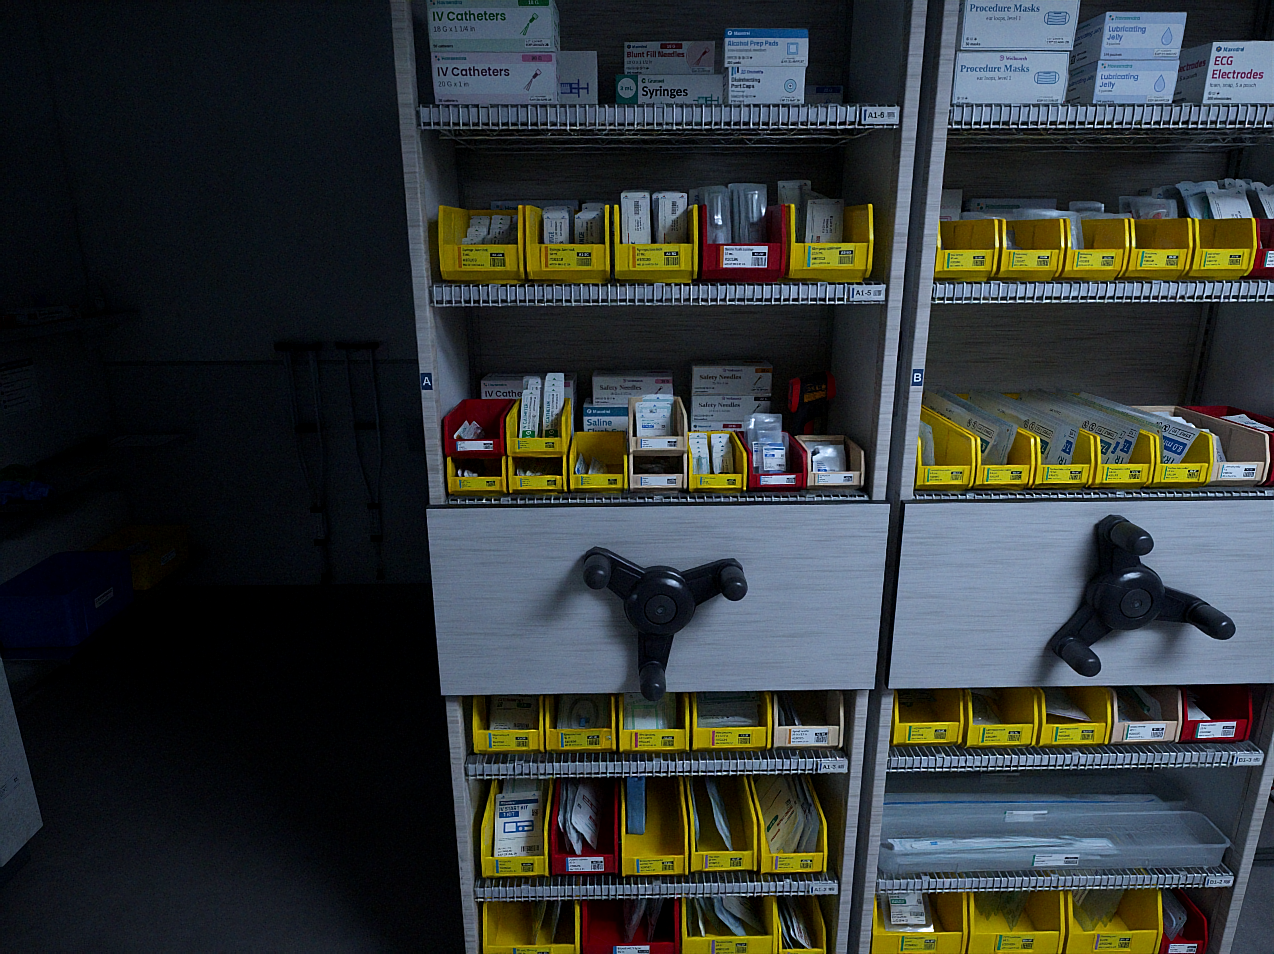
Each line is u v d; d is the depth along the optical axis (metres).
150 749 2.944
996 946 1.800
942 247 1.604
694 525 1.454
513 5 1.274
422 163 1.338
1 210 3.149
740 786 1.906
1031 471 1.481
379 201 3.583
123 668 3.499
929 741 1.653
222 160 3.523
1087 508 1.461
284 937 2.151
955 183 1.759
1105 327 1.853
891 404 1.430
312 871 2.375
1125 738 1.653
